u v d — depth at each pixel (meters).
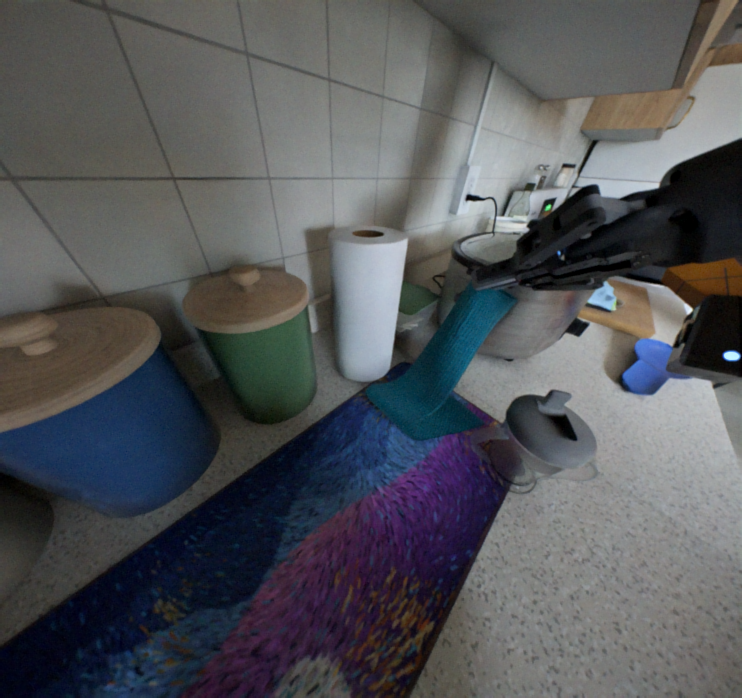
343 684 0.161
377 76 0.340
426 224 0.614
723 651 0.182
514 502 0.256
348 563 0.209
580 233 0.146
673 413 0.366
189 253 0.282
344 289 0.285
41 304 0.220
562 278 0.192
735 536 0.242
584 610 0.196
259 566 0.205
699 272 0.133
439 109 0.455
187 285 0.297
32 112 0.173
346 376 0.384
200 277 0.303
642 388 0.398
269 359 0.243
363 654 0.171
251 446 0.291
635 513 0.254
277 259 0.366
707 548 0.233
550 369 0.433
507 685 0.165
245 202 0.298
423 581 0.202
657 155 1.376
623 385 0.403
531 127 0.782
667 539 0.237
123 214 0.230
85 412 0.151
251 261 0.339
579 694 0.164
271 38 0.244
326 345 0.455
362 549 0.217
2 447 0.136
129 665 0.162
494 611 0.193
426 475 0.272
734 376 0.115
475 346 0.266
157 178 0.234
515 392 0.383
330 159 0.350
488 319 0.249
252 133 0.270
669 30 0.354
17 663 0.161
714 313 0.121
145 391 0.181
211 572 0.200
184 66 0.213
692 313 0.137
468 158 0.597
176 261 0.277
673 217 0.134
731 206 0.117
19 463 0.147
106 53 0.183
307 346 0.284
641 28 0.354
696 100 1.226
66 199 0.202
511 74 0.556
